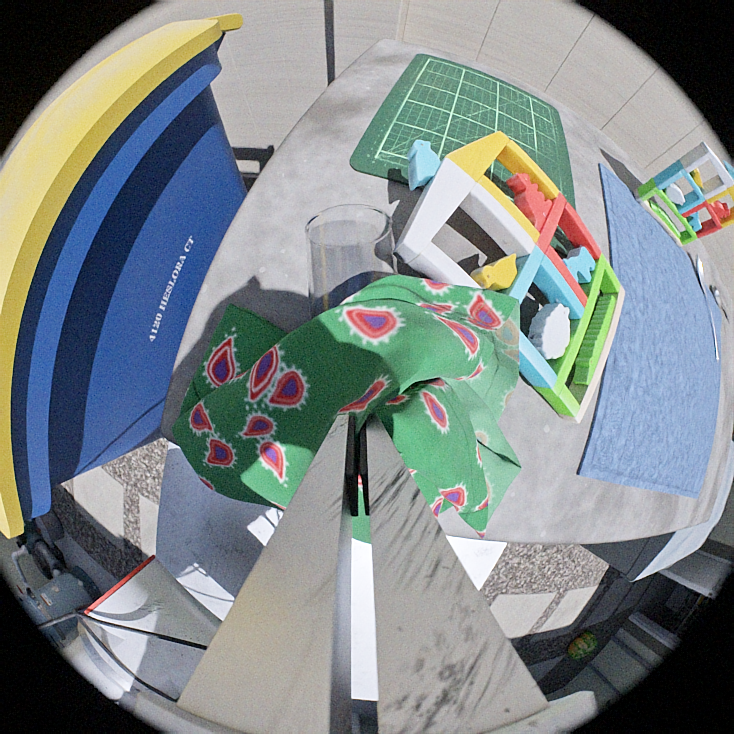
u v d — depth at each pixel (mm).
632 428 194
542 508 190
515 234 152
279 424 150
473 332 145
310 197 198
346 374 127
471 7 149
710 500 204
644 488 191
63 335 177
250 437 153
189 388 169
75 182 107
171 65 110
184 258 376
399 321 119
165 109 158
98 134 98
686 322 210
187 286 417
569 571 1066
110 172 146
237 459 158
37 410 137
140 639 83
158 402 423
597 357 178
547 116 220
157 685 57
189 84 159
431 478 134
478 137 207
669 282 212
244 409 146
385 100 206
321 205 198
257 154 797
